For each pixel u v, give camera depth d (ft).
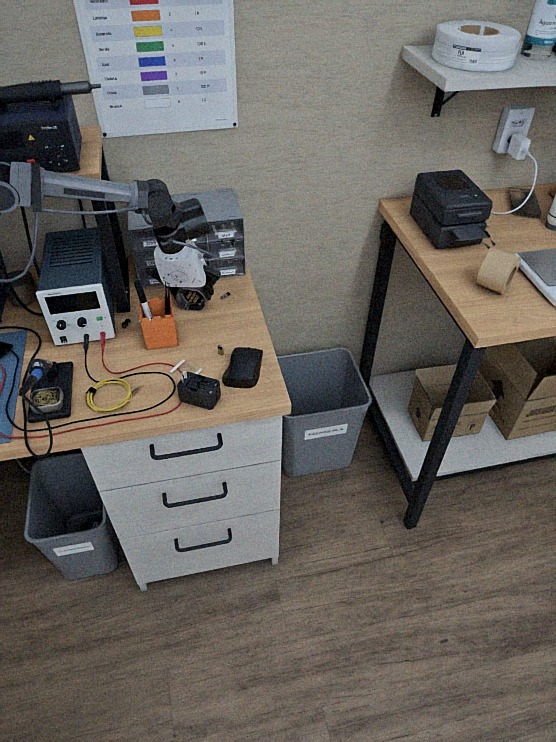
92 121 4.011
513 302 3.953
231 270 4.529
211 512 4.441
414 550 5.651
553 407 5.792
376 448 6.572
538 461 6.460
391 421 6.237
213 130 4.254
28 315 4.192
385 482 6.234
